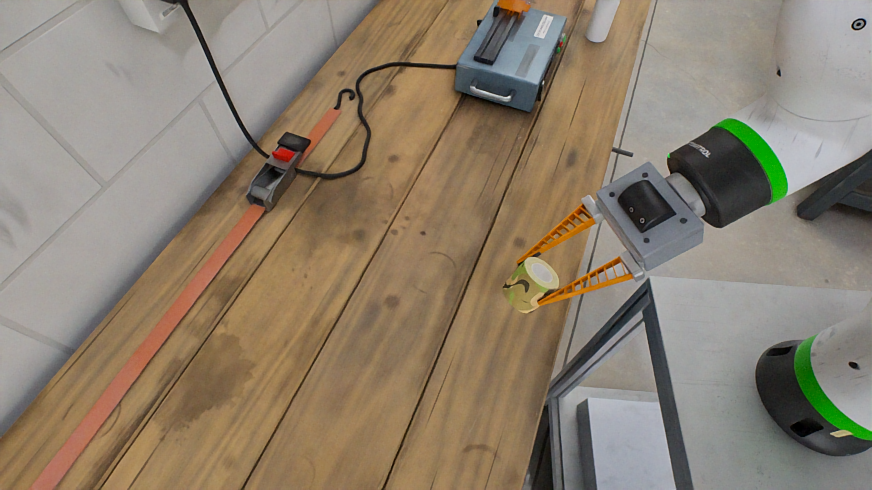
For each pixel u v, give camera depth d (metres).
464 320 0.675
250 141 0.766
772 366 0.625
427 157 0.853
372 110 0.917
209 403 0.604
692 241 0.483
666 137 2.089
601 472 1.106
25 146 0.512
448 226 0.766
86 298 0.653
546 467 1.335
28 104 0.501
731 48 2.470
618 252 1.745
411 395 0.614
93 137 0.583
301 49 0.936
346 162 0.840
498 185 0.817
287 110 0.913
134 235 0.695
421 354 0.645
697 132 2.110
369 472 0.563
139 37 0.596
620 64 1.014
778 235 1.802
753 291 0.719
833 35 0.339
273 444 0.578
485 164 0.844
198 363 0.632
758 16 2.644
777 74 0.401
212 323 0.665
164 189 0.720
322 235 0.752
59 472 0.554
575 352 1.526
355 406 0.605
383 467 0.566
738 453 0.590
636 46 1.051
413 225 0.766
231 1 0.721
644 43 2.480
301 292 0.694
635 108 2.192
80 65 0.538
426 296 0.695
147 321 0.664
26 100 0.497
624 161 2.003
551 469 1.332
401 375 0.629
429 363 0.638
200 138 0.756
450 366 0.637
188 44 0.671
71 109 0.545
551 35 0.938
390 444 0.581
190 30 0.667
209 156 0.790
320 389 0.616
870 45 0.327
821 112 0.394
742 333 0.680
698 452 0.589
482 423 0.596
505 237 0.756
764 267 1.720
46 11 0.487
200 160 0.773
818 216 1.857
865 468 0.583
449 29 1.074
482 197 0.801
